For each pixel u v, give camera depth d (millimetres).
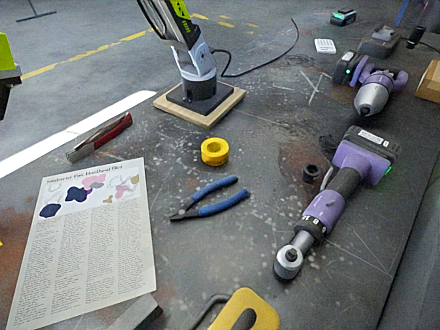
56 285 396
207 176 549
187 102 676
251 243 446
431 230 388
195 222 473
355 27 1145
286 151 603
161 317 368
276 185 534
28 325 360
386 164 484
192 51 572
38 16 3684
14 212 484
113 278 404
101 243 443
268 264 422
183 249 438
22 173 550
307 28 1131
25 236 451
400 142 628
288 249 375
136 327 329
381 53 920
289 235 457
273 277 408
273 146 614
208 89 668
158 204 499
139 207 493
